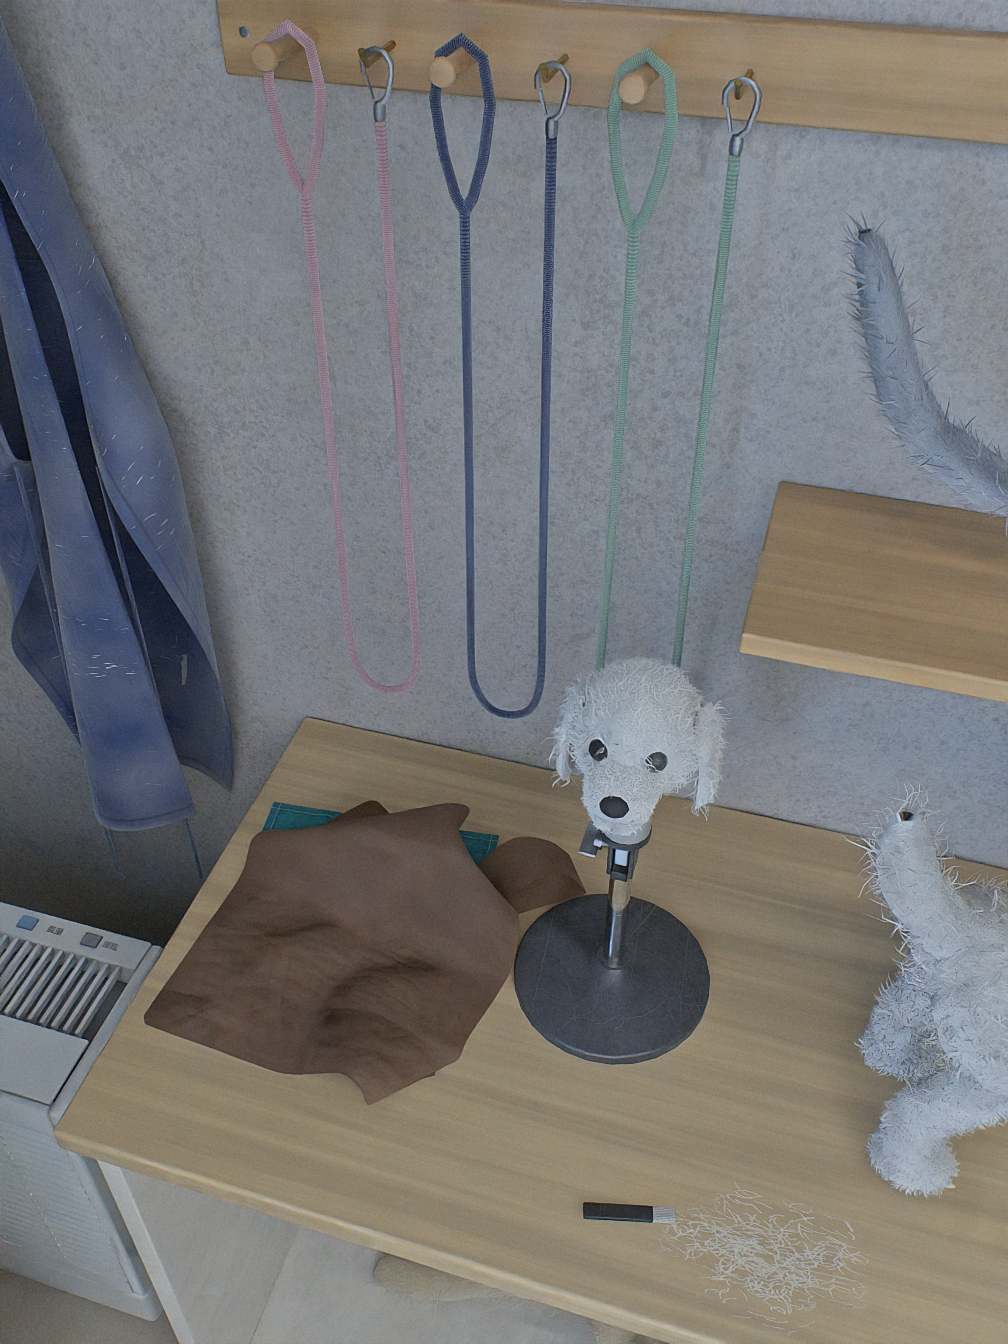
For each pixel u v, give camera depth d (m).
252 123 0.918
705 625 1.091
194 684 1.354
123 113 0.944
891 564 0.890
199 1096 0.995
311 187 0.877
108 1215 1.345
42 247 0.947
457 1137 0.968
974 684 0.802
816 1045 1.026
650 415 0.974
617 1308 0.872
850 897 1.140
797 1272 0.889
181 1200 1.176
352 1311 1.485
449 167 0.837
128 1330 1.542
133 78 0.923
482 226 0.915
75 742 1.492
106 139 0.962
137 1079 1.007
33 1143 1.270
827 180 0.822
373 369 1.024
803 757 1.156
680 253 0.883
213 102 0.916
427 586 1.160
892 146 0.797
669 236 0.878
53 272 0.963
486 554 1.114
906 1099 0.892
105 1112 0.986
